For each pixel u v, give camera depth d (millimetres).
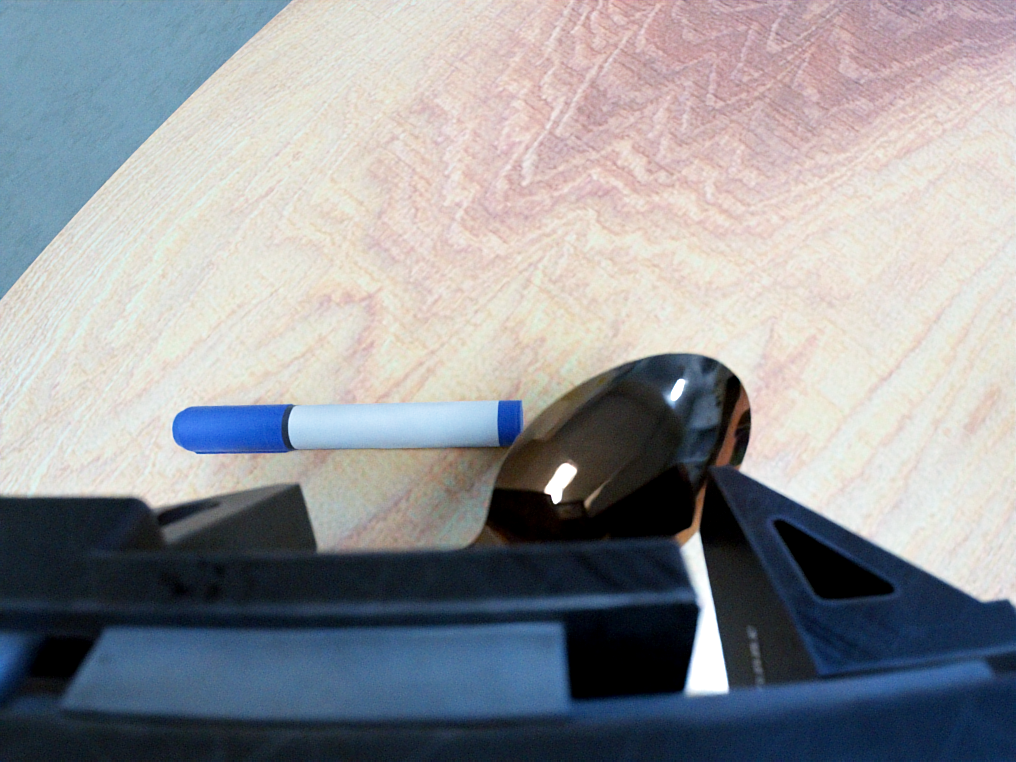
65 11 388
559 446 103
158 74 483
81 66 423
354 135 267
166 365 240
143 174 271
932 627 70
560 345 229
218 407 217
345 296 243
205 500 89
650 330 228
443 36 281
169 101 508
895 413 212
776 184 243
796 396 217
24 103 401
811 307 226
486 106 266
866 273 229
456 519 213
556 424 105
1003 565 193
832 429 212
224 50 524
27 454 233
